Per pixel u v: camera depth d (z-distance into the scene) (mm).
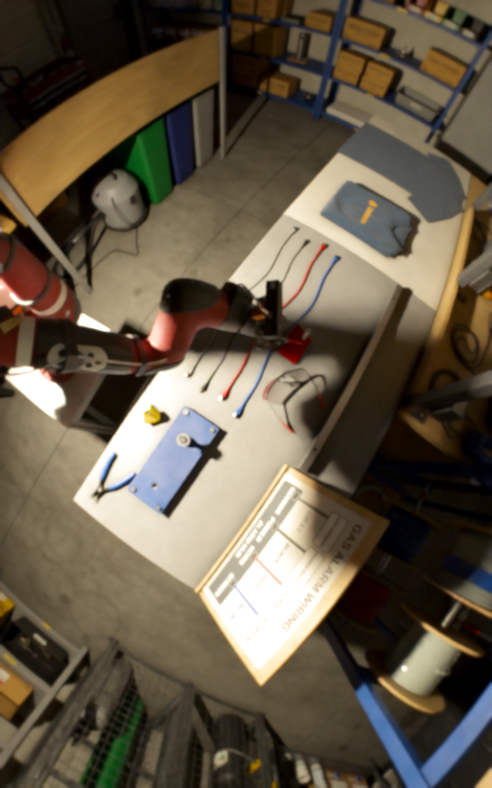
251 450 826
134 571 1554
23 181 964
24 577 1515
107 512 788
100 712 900
